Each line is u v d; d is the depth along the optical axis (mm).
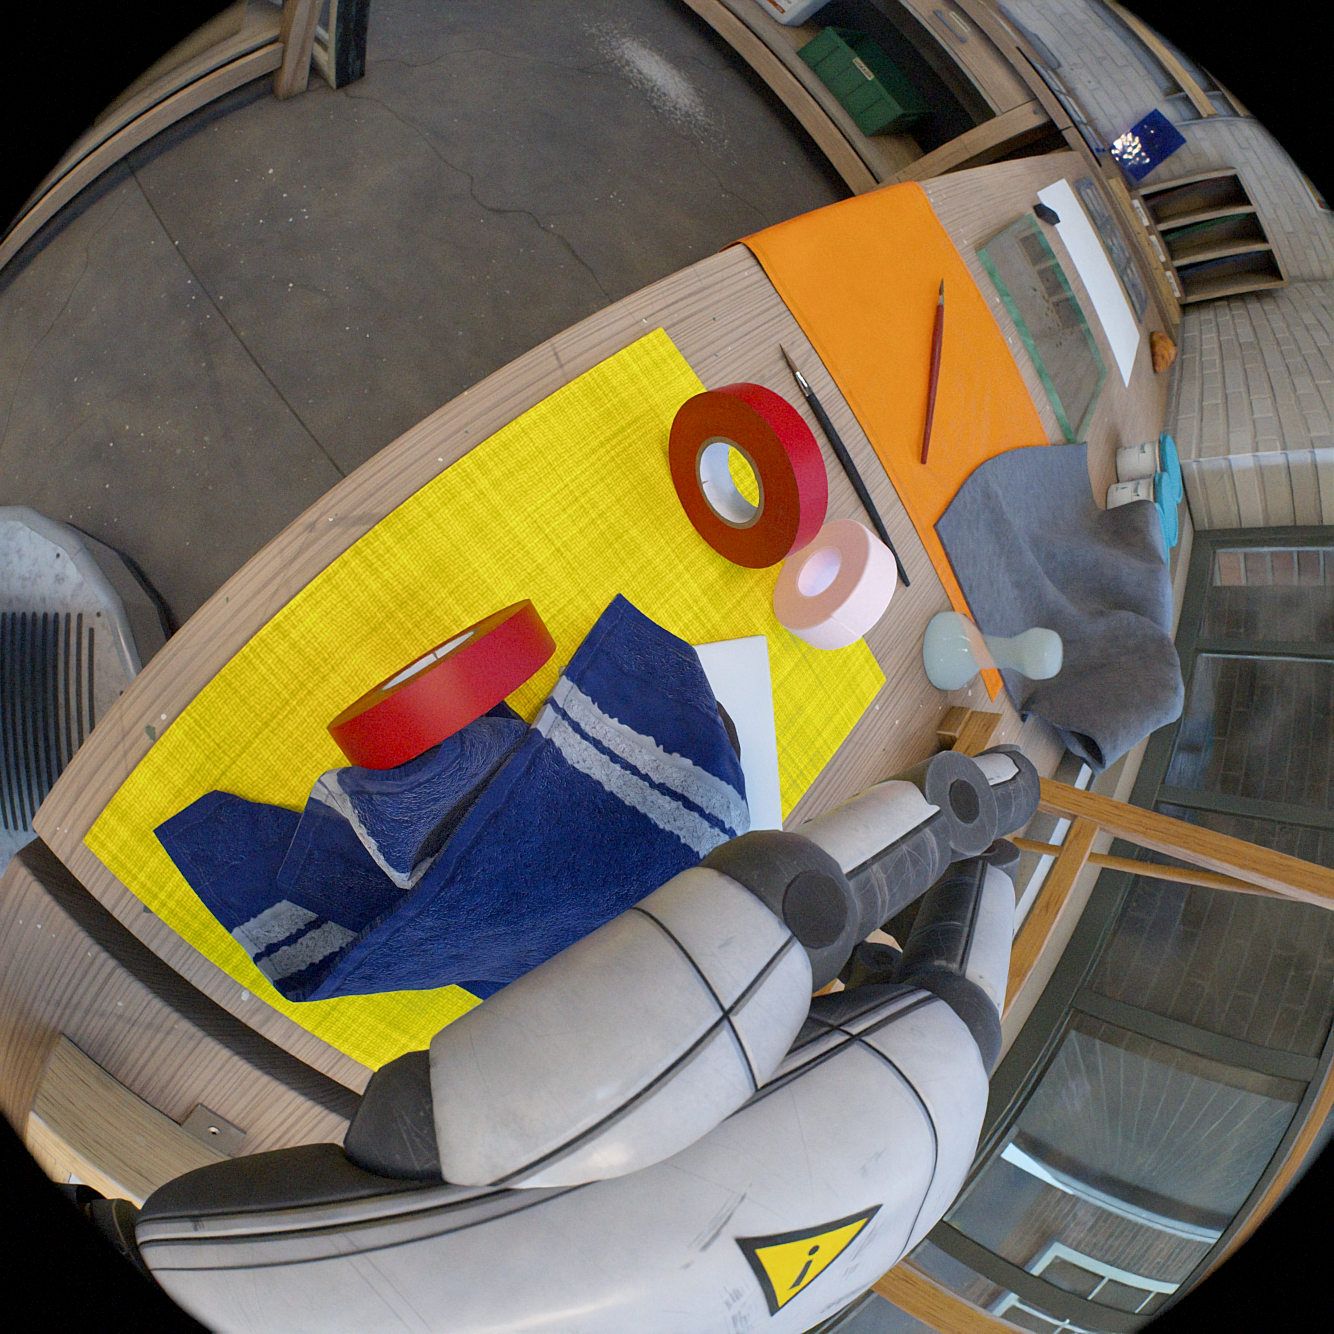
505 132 970
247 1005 191
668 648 275
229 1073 182
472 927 196
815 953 81
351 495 212
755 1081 62
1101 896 555
